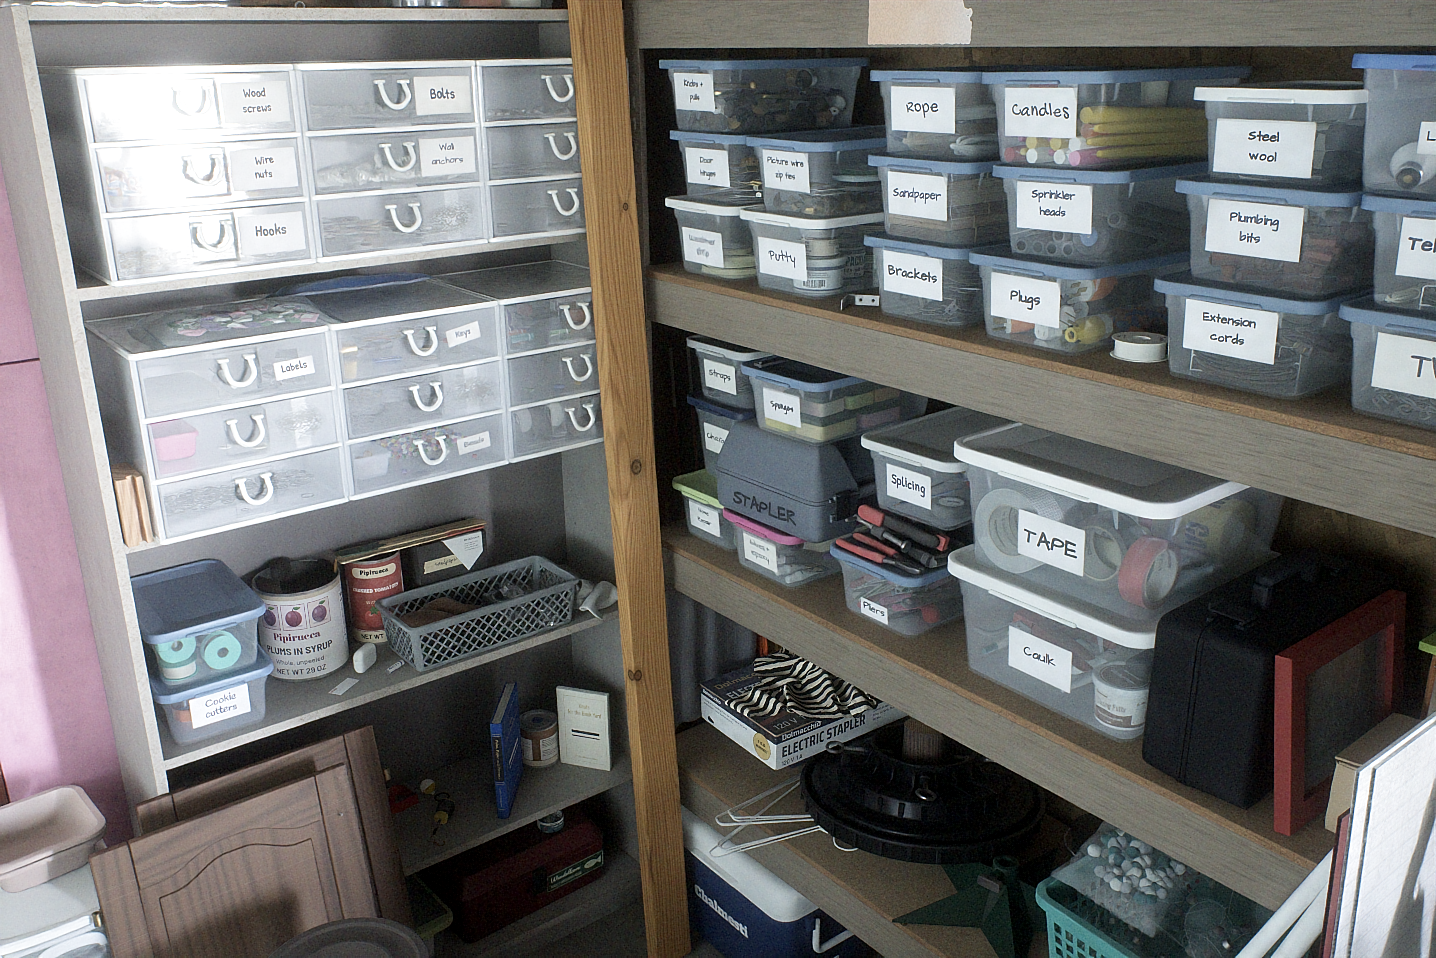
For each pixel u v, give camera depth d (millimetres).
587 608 2505
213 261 1849
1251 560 1811
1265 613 1586
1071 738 1751
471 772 2700
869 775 2338
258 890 2016
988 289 1845
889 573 2003
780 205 2091
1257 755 1534
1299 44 1289
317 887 2077
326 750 2173
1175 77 1569
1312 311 1373
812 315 1975
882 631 2074
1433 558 1769
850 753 2434
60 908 1894
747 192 2247
